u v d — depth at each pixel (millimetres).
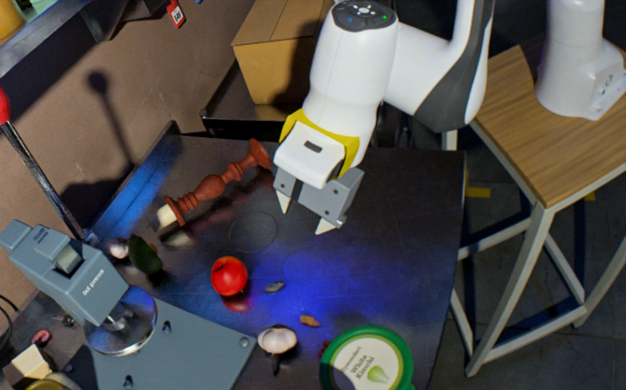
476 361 559
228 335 520
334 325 445
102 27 914
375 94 338
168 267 713
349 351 353
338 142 372
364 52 326
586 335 405
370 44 321
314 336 450
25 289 785
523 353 530
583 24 319
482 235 902
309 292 513
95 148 920
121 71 983
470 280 826
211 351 512
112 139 953
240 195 767
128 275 747
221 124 1039
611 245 489
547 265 645
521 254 403
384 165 608
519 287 414
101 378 561
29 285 791
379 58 323
